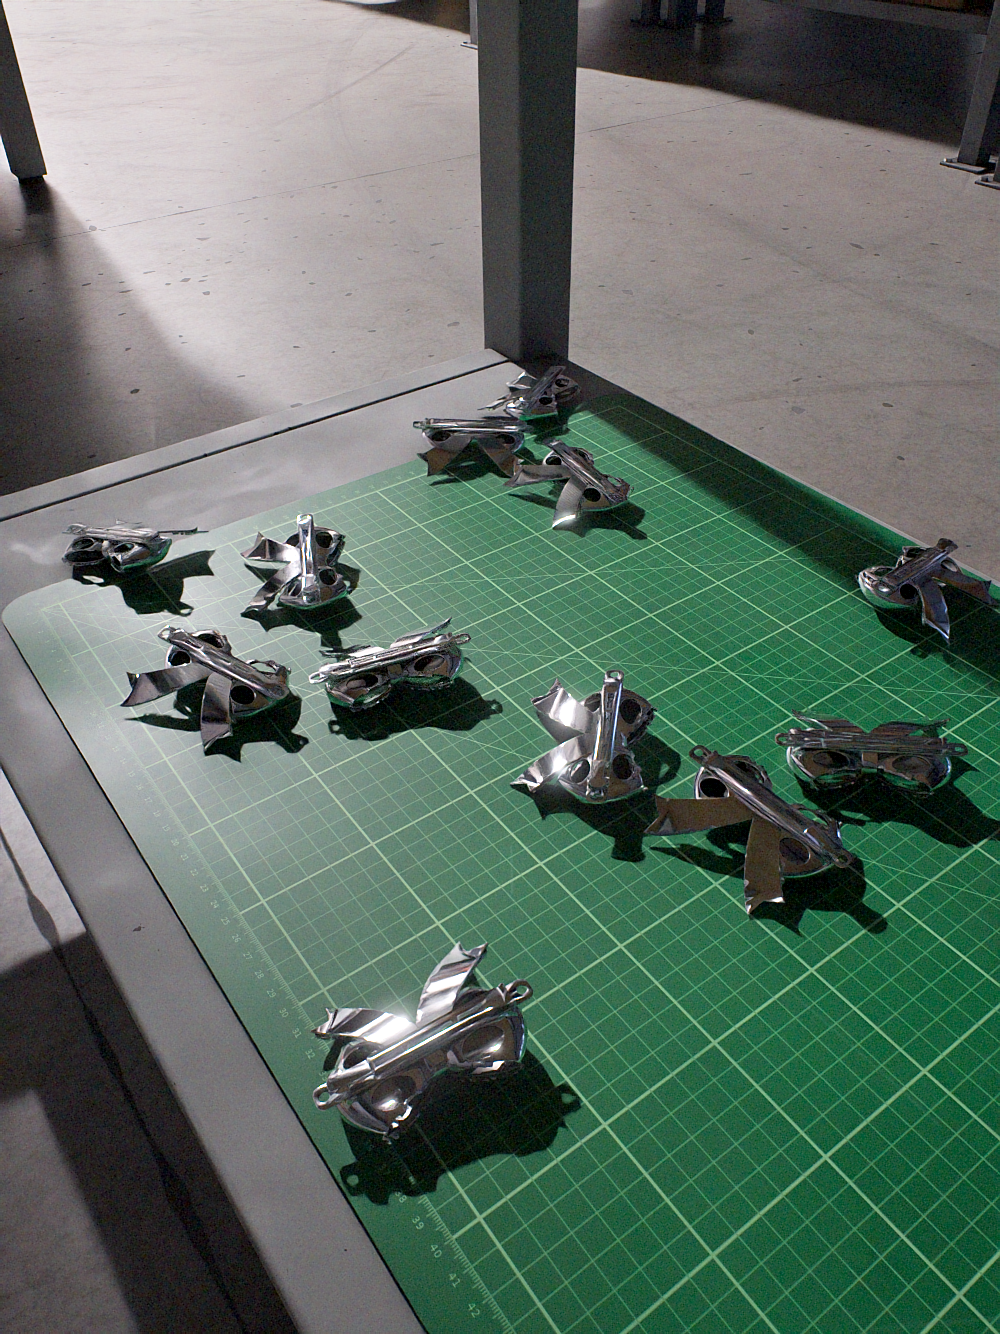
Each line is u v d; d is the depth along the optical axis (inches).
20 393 47.54
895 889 16.67
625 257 60.73
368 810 18.07
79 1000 23.48
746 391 47.02
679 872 16.97
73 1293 18.87
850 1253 12.53
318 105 91.36
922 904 16.44
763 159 76.65
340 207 68.62
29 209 68.90
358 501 25.99
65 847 17.62
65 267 60.29
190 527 25.32
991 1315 12.00
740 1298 12.16
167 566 23.86
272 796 18.34
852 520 25.10
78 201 70.17
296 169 75.72
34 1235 19.64
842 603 22.54
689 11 124.62
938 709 19.92
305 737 19.48
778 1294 12.19
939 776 17.67
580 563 23.81
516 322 31.83
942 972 15.49
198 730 19.66
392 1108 13.45
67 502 26.27
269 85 97.89
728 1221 12.82
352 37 116.98
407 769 18.82
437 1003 14.49
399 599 22.80
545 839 17.53
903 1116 13.81
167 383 48.21
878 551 24.07
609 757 17.94
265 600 22.28
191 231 65.10
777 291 56.39
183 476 27.23
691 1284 12.28
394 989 15.35
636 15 126.80
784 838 16.82
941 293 55.95
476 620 22.20
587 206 68.30
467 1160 13.42
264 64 105.61
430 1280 12.34
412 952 15.84
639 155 77.80
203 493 26.55
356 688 20.47
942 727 19.54
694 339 51.54
